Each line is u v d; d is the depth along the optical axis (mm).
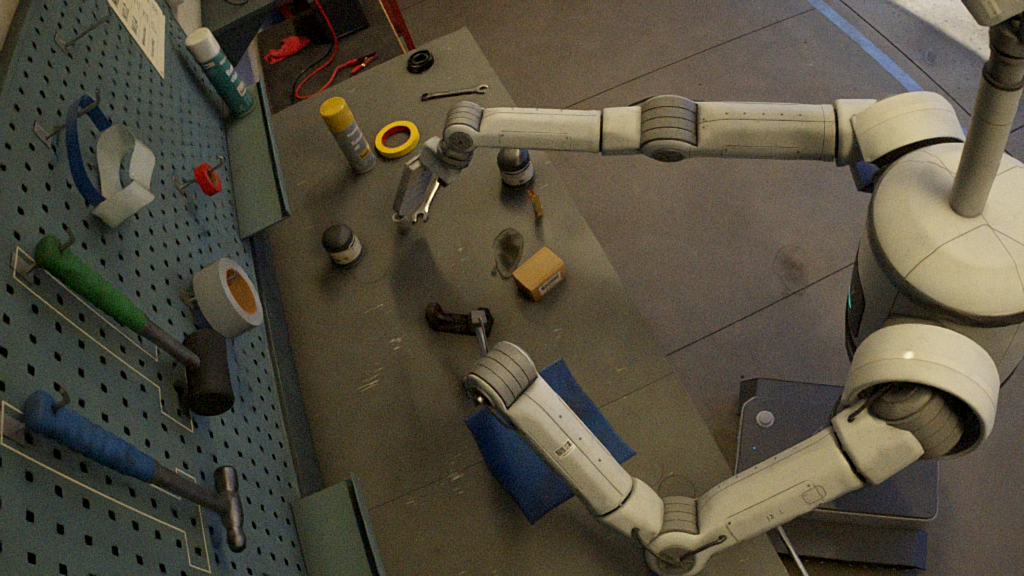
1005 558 1651
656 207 2560
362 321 1459
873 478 848
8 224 628
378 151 1726
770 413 1818
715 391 2139
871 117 1020
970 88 2549
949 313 826
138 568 612
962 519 1745
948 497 1789
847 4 2954
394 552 1181
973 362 777
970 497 1770
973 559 1678
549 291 1396
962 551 1699
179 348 805
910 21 2820
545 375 1301
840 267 2264
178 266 1036
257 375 1174
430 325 1387
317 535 1021
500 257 1469
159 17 1402
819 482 876
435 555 1163
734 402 2106
